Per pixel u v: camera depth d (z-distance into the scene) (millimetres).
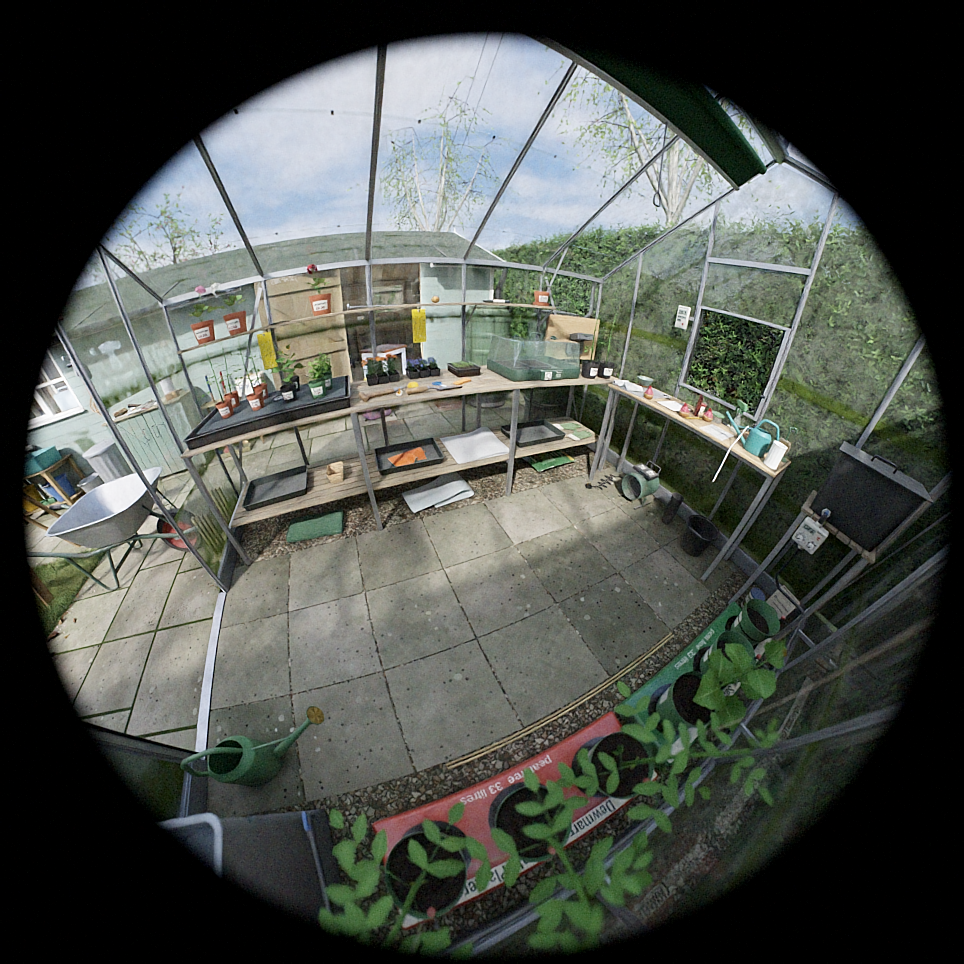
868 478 622
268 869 292
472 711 976
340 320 2605
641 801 658
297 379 1350
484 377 1738
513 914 298
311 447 2647
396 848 438
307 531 1671
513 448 1858
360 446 1407
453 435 2182
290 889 300
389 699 987
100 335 1370
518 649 1201
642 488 1886
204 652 972
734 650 625
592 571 1562
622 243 1804
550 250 2622
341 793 666
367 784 709
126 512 963
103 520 860
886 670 516
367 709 941
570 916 178
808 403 1089
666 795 362
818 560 1171
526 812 329
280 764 688
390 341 6016
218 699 822
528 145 719
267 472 2275
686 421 1371
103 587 1027
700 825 549
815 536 806
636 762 534
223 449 2598
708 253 1145
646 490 1913
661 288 1703
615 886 249
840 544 1053
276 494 1541
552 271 1777
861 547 673
